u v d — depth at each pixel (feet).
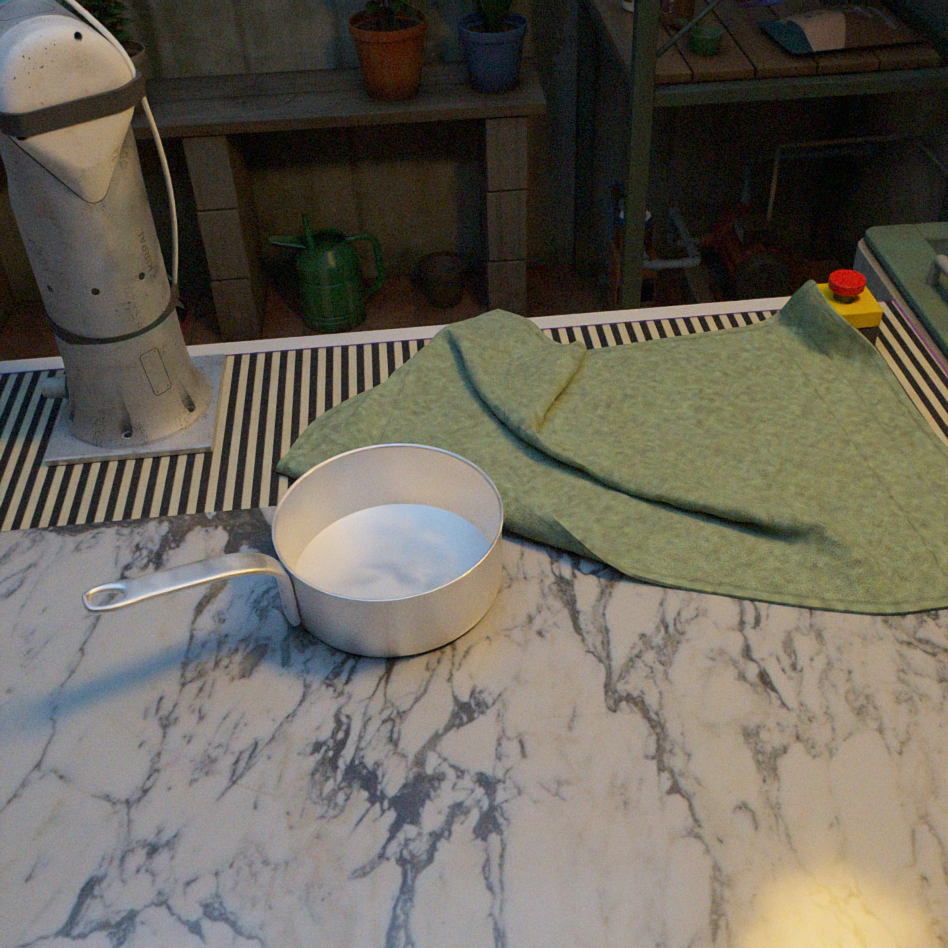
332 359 4.254
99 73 3.102
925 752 2.805
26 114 3.028
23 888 2.592
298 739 2.894
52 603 3.299
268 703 2.987
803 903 2.506
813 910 2.492
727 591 3.234
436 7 8.772
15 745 2.907
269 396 4.080
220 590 3.319
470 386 4.066
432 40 8.933
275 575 2.996
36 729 2.944
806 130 9.697
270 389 4.114
